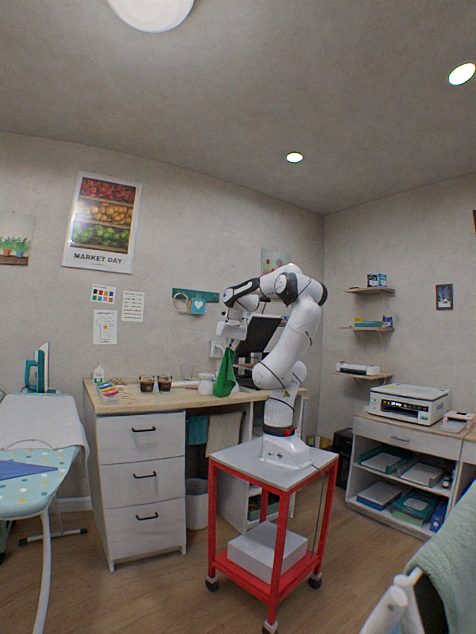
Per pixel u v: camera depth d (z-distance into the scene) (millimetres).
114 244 1797
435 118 1238
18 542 1170
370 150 1689
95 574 1067
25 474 563
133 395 1405
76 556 1154
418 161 1700
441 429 1396
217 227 2230
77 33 858
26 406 1075
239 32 896
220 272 2235
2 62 960
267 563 954
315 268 2809
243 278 2348
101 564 1136
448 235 1852
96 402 1199
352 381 2496
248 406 1609
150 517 1195
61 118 1357
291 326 1064
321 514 1777
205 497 1604
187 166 2061
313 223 2821
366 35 848
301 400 1806
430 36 817
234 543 1086
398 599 186
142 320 1899
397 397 1692
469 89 1001
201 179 2161
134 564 1182
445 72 943
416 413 1639
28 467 600
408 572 250
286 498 868
